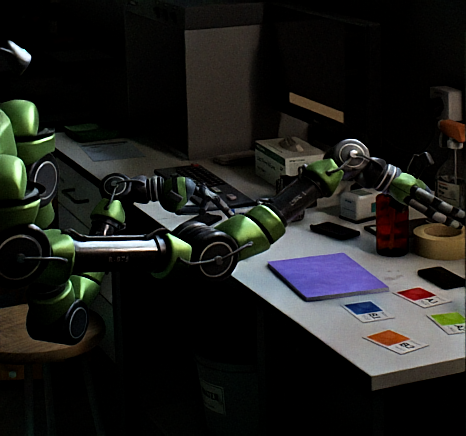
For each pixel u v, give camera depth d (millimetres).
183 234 2308
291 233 2969
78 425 3881
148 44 4082
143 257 2224
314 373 4023
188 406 3611
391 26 3434
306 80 3491
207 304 3664
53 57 5279
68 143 3889
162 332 3621
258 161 3461
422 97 3324
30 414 3035
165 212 3157
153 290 3594
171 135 3904
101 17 5663
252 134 3715
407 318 2437
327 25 3354
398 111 3439
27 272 2078
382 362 2239
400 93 3422
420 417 3471
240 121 3695
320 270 2686
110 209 2846
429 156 2444
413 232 2818
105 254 2185
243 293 2649
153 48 4090
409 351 2280
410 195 2415
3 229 2040
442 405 3364
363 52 3195
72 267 2129
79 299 2698
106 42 5629
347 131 3307
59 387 4152
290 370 4181
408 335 2356
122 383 3581
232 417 3383
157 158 3684
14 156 2111
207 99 3647
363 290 2566
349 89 3276
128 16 4044
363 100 3216
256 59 3689
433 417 3410
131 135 3952
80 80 5916
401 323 2413
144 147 3817
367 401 3615
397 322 2419
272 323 2678
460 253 2760
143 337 3601
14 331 3108
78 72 5934
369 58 3184
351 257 2792
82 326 2693
